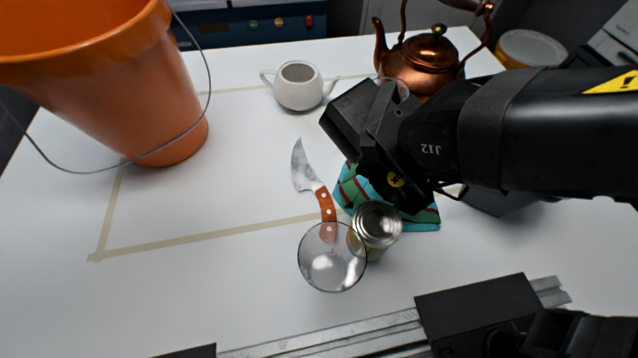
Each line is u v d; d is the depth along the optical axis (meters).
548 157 0.111
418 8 1.463
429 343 0.328
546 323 0.235
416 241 0.443
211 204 0.472
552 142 0.107
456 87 0.167
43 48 0.398
